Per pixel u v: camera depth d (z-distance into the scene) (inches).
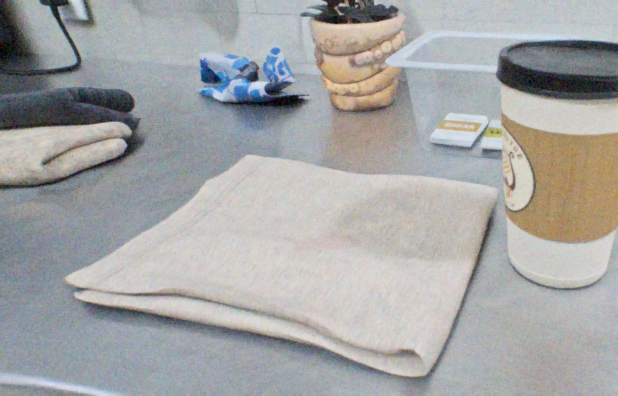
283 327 11.83
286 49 33.12
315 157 21.23
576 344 11.76
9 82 31.83
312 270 13.39
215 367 11.35
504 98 12.35
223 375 11.15
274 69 30.35
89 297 13.10
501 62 12.00
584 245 12.81
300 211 16.65
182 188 18.99
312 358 11.53
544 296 13.24
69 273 14.52
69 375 11.31
